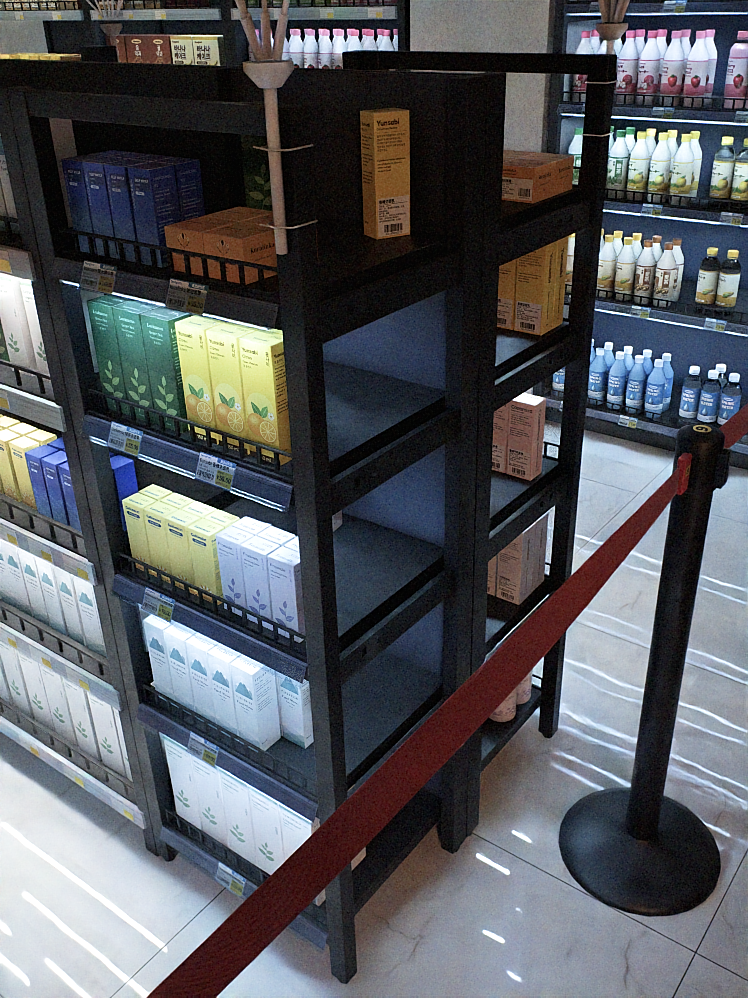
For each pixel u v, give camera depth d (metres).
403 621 1.504
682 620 1.622
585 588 1.256
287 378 1.146
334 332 1.162
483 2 3.239
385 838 1.824
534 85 3.248
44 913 1.837
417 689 1.732
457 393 1.442
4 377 1.586
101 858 1.950
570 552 1.978
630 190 3.228
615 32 1.517
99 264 1.277
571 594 1.234
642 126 3.483
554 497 1.860
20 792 2.117
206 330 1.246
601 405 3.642
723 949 1.732
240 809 1.715
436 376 1.491
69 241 1.344
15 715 2.131
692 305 3.234
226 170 1.546
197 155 1.621
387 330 1.513
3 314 1.561
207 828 1.825
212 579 1.472
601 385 3.605
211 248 1.178
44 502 1.745
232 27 3.922
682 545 1.553
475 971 1.706
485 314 1.429
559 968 1.707
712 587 2.754
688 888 1.818
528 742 2.214
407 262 1.290
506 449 1.842
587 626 2.604
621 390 3.566
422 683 1.746
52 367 1.449
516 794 2.074
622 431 3.631
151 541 1.534
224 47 3.989
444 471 1.561
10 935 1.797
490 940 1.760
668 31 3.301
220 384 1.273
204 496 1.814
